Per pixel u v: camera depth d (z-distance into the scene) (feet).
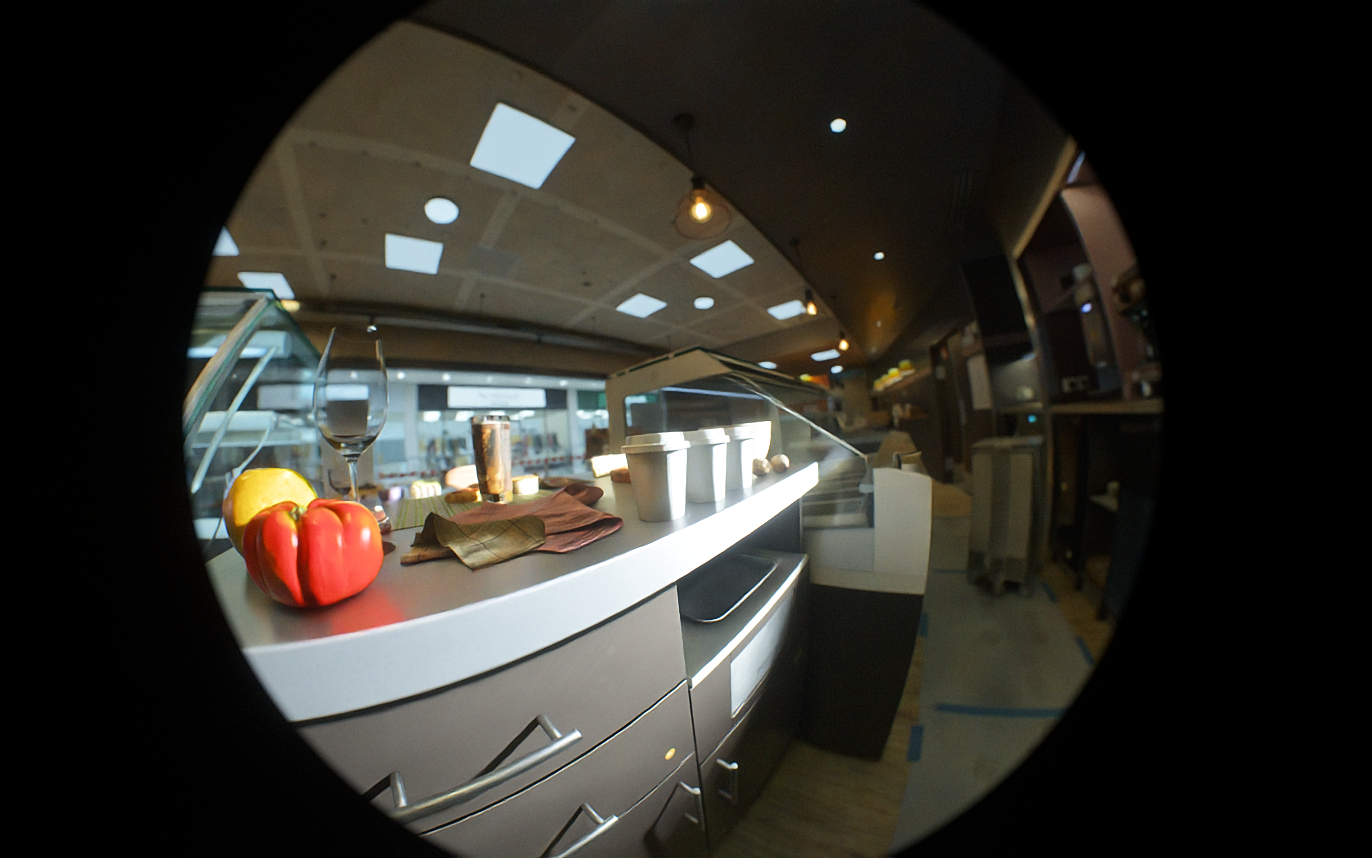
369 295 8.323
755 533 2.424
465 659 0.402
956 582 4.000
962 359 8.299
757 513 1.311
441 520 0.824
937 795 0.810
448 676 0.366
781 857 0.781
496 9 1.072
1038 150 1.409
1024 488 2.875
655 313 16.244
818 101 2.688
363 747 0.205
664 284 12.963
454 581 0.541
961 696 1.748
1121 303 1.154
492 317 13.516
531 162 5.275
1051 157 1.254
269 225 2.912
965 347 7.449
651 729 0.781
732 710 1.198
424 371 11.793
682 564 0.903
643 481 1.046
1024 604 2.524
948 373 10.463
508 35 1.445
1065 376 3.003
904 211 4.901
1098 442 2.037
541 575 0.614
